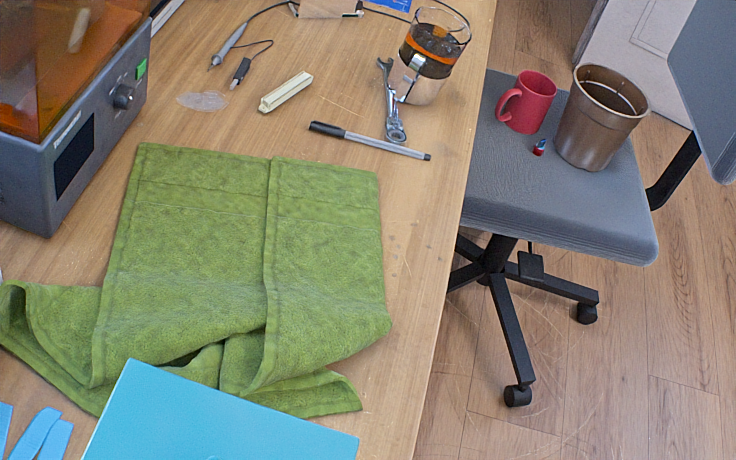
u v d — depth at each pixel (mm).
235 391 581
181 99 852
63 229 684
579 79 1398
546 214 1296
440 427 1509
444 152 902
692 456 1593
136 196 730
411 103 946
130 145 782
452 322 1707
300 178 798
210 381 592
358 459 603
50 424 547
